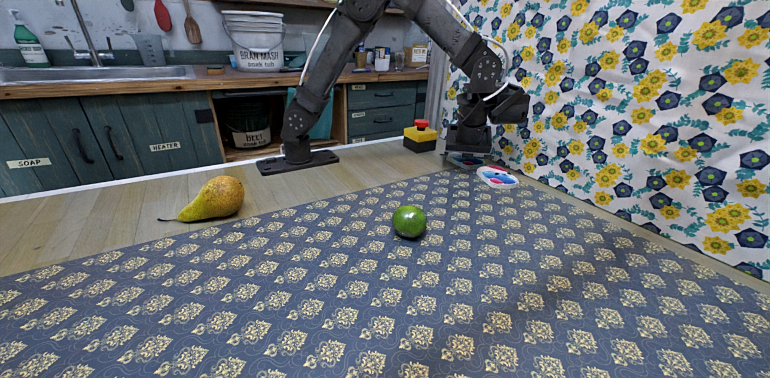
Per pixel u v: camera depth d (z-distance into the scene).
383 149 0.814
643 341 0.318
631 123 0.498
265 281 0.372
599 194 0.565
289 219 0.495
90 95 1.104
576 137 0.578
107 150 1.200
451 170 0.702
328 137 1.619
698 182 0.444
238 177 0.628
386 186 0.616
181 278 0.371
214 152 1.412
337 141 1.862
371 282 0.378
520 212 0.545
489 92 0.548
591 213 0.554
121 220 0.476
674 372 0.289
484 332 0.320
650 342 0.317
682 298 0.375
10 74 1.265
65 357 0.279
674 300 0.371
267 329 0.313
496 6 0.664
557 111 0.599
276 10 1.788
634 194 0.516
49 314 0.319
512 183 0.626
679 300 0.371
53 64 1.404
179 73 1.559
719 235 0.437
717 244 0.441
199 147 1.369
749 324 0.343
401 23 2.241
